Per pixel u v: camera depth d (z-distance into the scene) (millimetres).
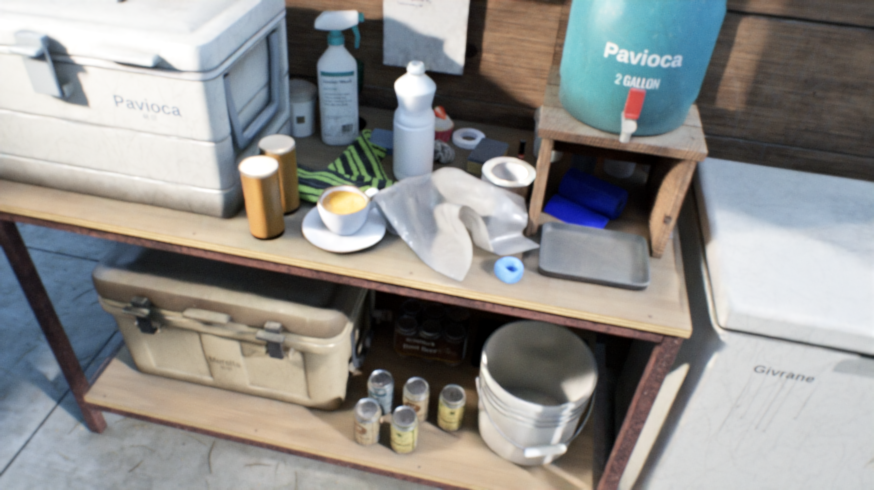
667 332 1094
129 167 1206
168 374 1695
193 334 1562
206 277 1499
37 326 2066
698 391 1202
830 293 1093
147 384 1707
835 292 1096
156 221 1237
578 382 1606
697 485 1375
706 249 1238
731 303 1067
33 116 1176
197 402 1671
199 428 1638
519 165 1359
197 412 1647
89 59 1063
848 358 1077
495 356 1632
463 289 1133
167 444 1762
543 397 1729
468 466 1566
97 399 1662
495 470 1561
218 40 1050
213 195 1206
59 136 1192
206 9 1126
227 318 1452
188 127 1112
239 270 1523
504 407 1464
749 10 1317
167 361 1664
